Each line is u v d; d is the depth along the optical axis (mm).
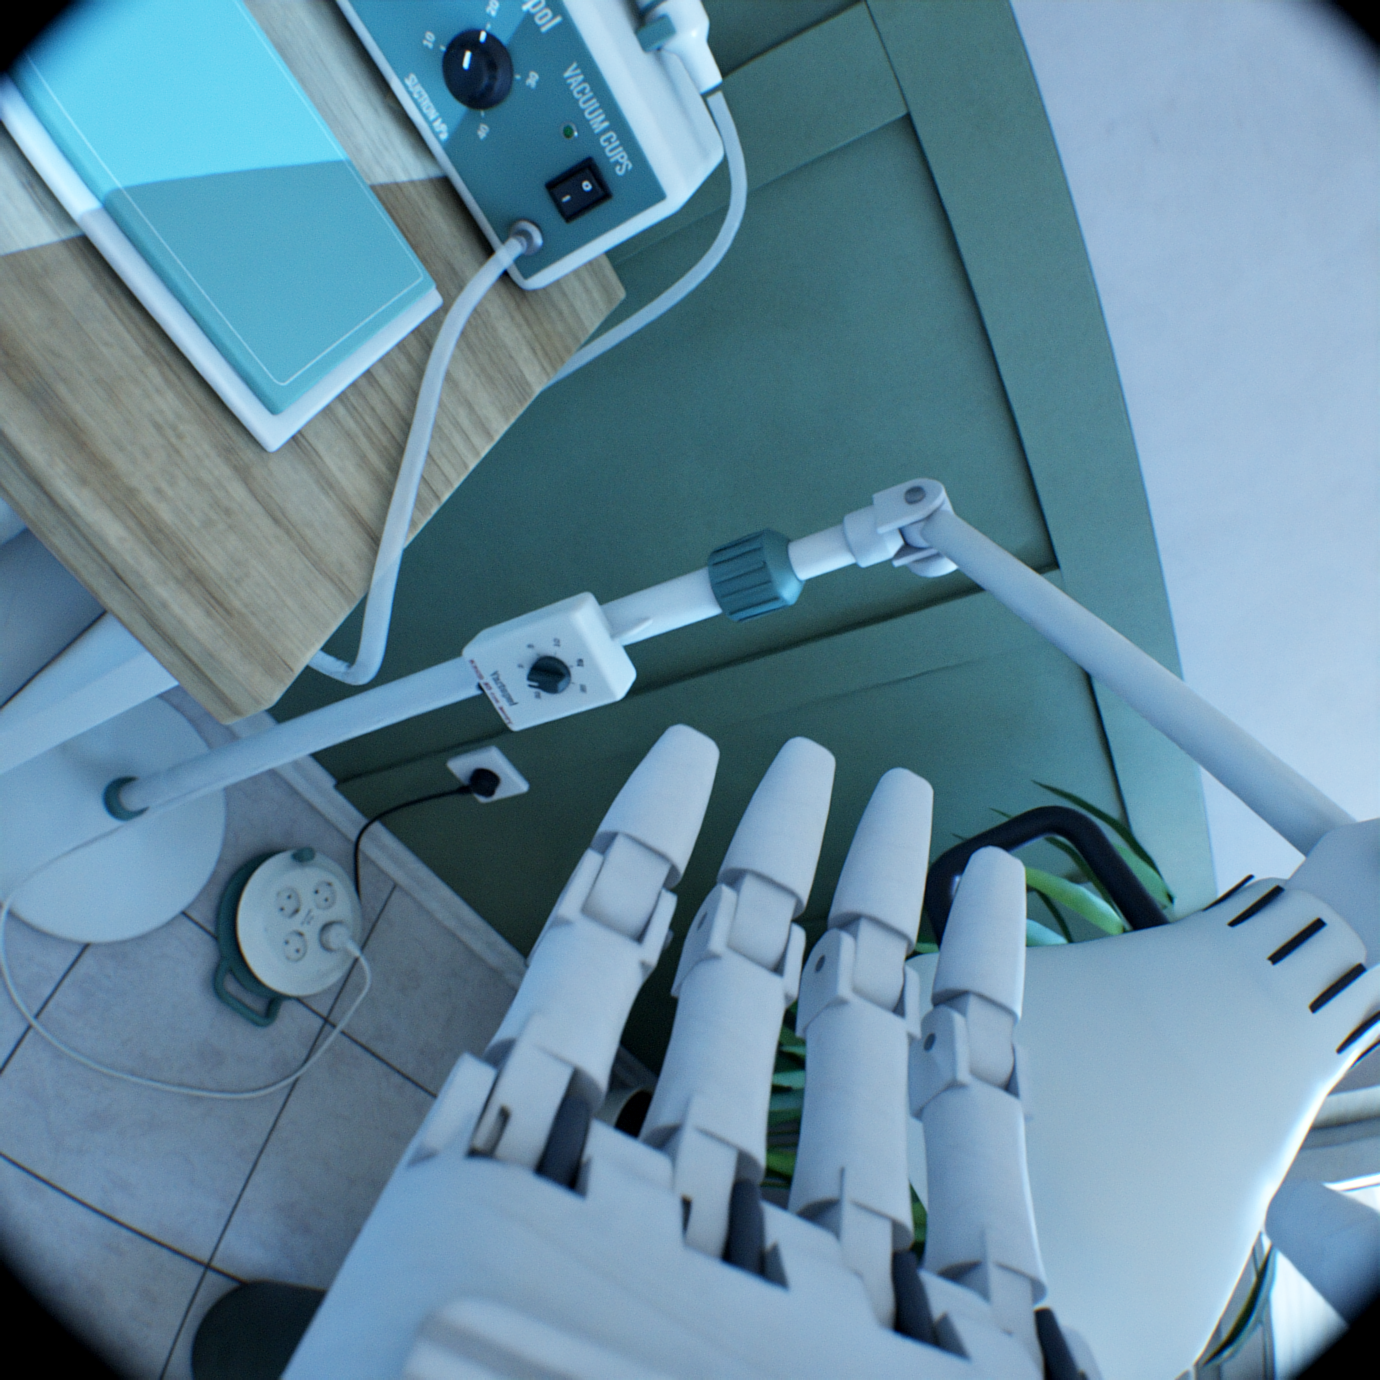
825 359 641
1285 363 574
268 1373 683
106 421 215
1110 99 489
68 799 808
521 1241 55
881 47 489
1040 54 480
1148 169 512
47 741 356
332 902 1061
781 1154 973
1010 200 535
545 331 466
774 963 111
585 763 1011
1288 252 524
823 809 130
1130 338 587
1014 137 508
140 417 225
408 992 1196
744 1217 75
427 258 378
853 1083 98
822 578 775
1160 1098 206
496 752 1002
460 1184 59
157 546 221
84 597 527
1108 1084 209
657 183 383
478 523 801
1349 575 673
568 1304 51
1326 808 265
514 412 413
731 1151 82
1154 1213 189
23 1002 740
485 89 349
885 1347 62
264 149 275
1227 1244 194
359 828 1172
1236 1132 204
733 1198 78
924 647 796
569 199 386
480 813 1117
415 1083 1158
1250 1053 213
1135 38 462
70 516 206
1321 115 462
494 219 404
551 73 354
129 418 222
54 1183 702
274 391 256
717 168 555
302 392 267
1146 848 928
